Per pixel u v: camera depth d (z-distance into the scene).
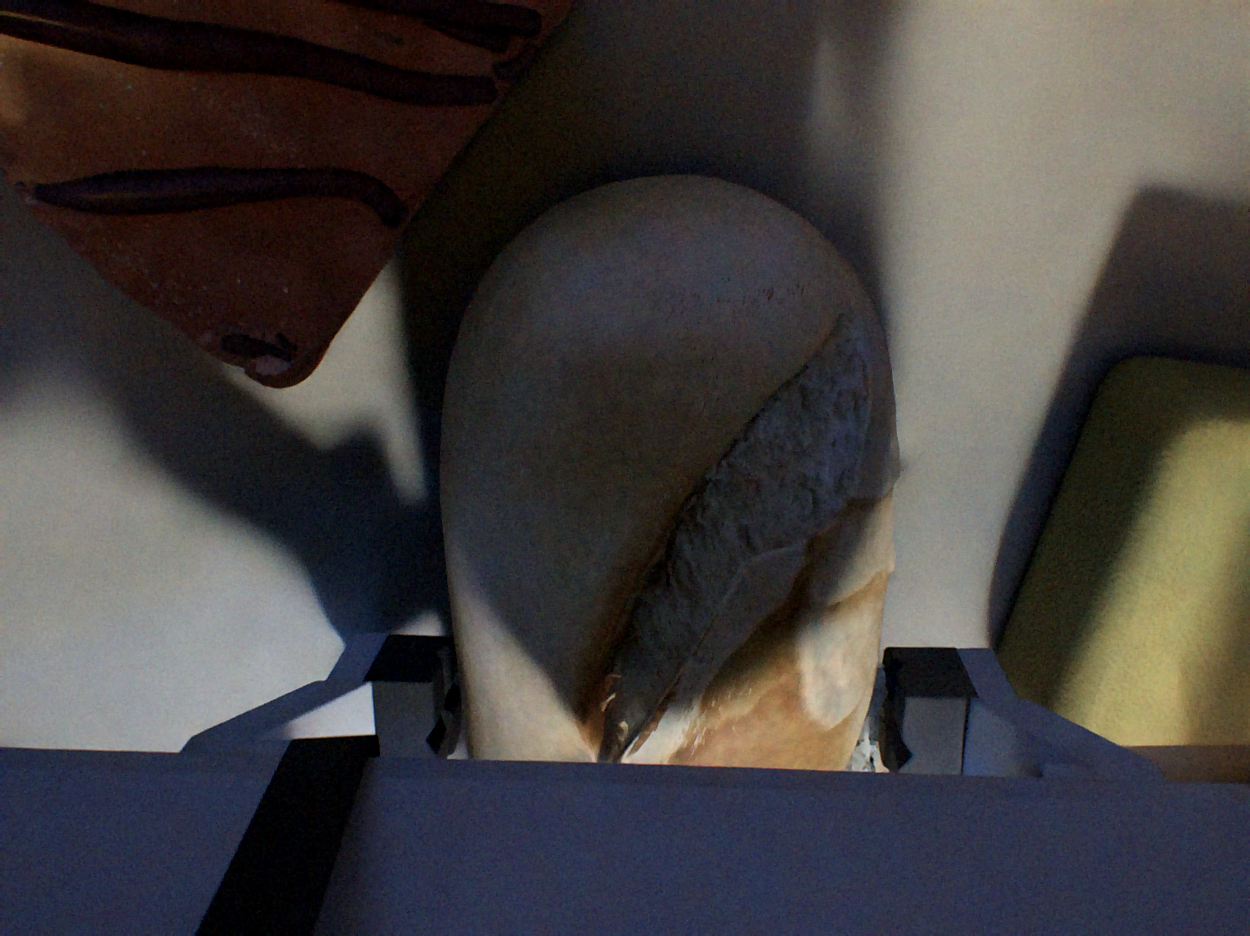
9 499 0.156
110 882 0.104
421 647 0.166
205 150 0.117
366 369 0.161
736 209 0.134
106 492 0.159
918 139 0.168
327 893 0.102
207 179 0.118
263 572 0.170
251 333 0.127
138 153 0.116
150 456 0.158
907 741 0.155
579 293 0.129
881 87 0.163
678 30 0.152
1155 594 0.184
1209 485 0.177
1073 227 0.181
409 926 0.098
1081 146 0.176
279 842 0.102
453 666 0.170
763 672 0.140
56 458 0.155
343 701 0.152
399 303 0.158
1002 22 0.164
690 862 0.106
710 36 0.154
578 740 0.144
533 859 0.106
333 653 0.179
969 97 0.167
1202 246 0.190
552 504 0.131
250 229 0.122
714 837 0.109
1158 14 0.170
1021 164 0.174
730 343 0.128
